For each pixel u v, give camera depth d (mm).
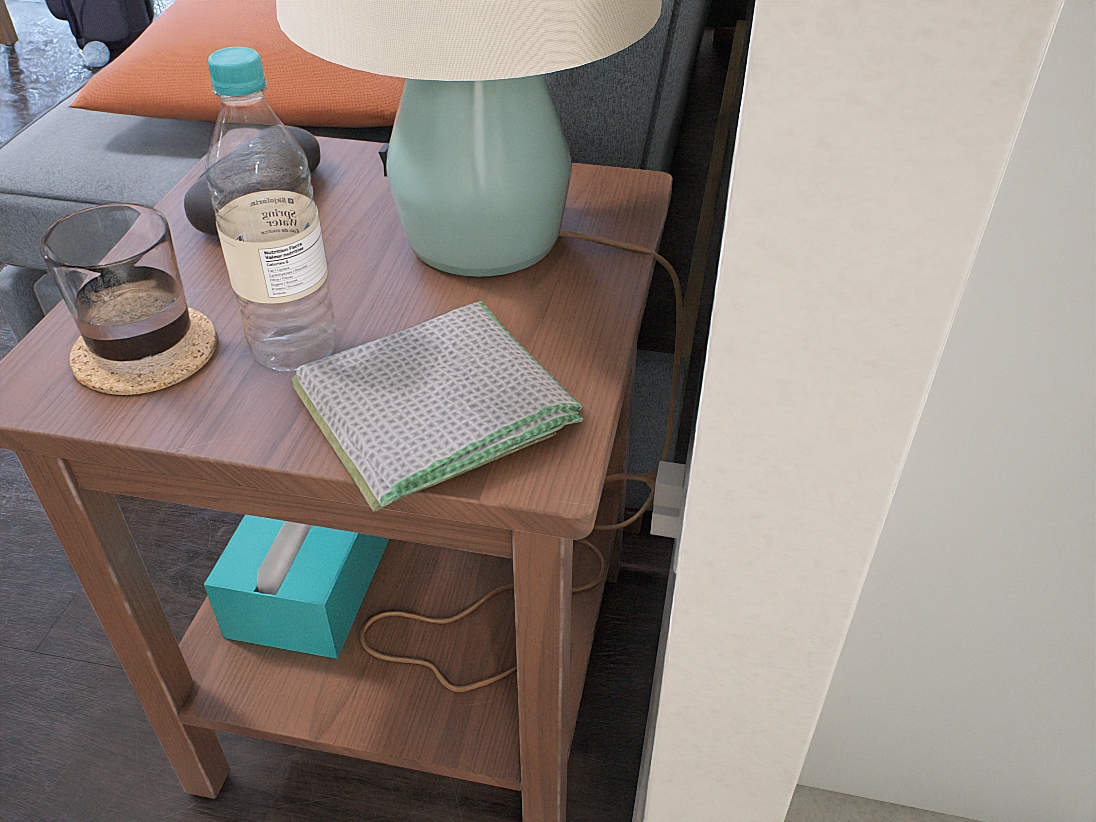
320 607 915
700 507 520
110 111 1135
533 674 757
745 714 636
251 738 1092
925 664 878
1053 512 733
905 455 469
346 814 1028
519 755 893
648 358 1134
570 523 603
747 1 2468
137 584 825
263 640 974
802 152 380
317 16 616
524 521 610
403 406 643
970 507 746
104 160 1149
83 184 1134
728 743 662
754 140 381
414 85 717
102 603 819
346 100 1110
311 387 660
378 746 899
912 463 730
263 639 973
